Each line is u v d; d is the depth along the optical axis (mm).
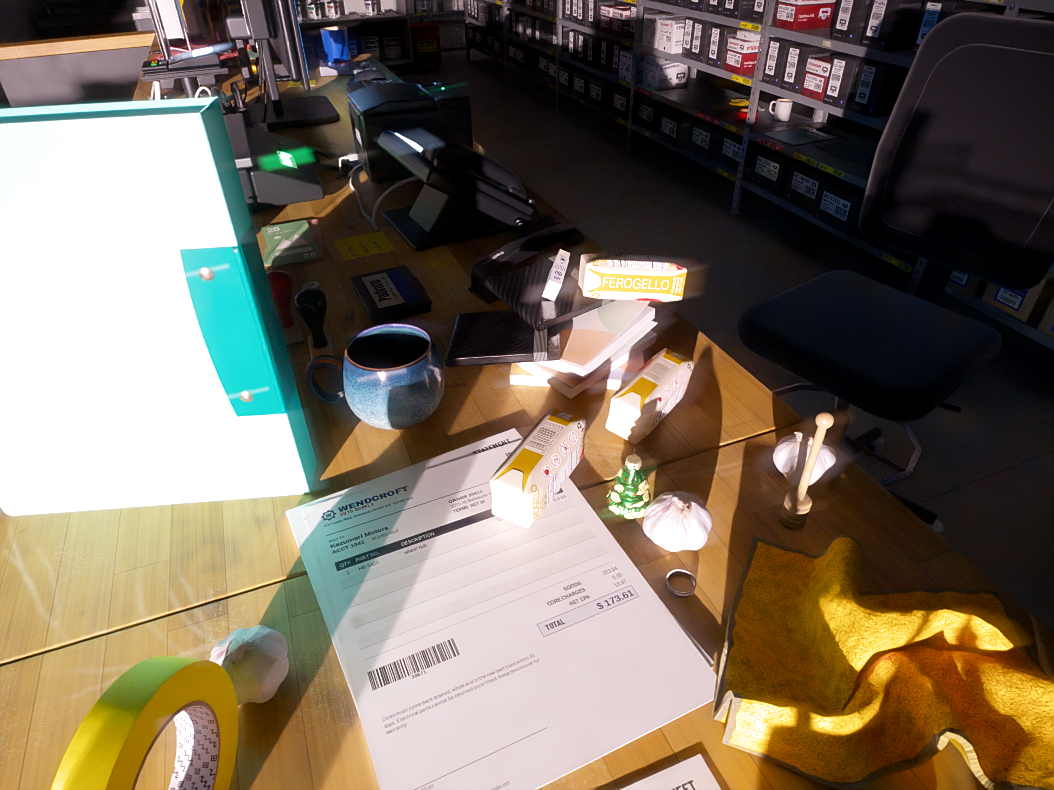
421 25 6366
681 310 2721
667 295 687
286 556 522
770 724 373
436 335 782
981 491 1877
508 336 676
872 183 1635
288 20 1273
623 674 430
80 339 468
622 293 683
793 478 557
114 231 425
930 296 1657
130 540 537
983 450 2014
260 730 412
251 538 537
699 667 433
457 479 577
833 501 559
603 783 384
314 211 1100
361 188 1184
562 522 536
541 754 390
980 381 2299
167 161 402
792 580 491
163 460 539
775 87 3034
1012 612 469
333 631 460
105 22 3756
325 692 431
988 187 1432
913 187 1555
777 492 569
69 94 2742
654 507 512
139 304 456
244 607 484
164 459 539
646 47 3903
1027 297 2213
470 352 659
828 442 619
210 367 492
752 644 434
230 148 436
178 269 444
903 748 383
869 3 2534
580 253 954
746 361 2419
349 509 551
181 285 451
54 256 430
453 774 382
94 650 457
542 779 379
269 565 515
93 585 501
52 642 462
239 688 404
